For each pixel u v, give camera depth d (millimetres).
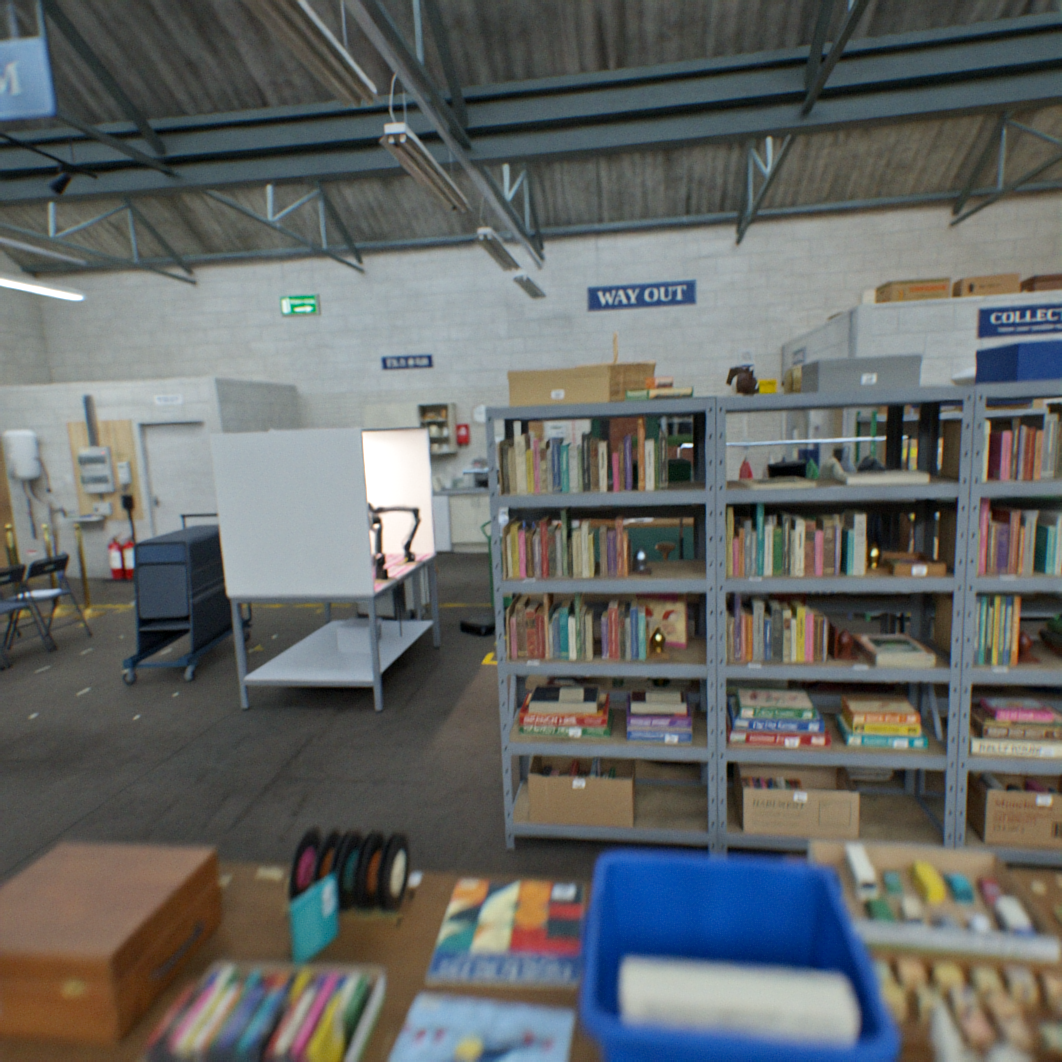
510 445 3100
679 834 3106
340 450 4577
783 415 10161
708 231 10092
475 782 3850
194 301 11350
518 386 2940
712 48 5507
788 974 1443
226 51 5679
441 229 10297
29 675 5952
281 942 1664
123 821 3630
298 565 4740
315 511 4665
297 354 11236
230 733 4619
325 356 11176
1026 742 2893
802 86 5609
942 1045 1069
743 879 1452
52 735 4725
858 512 2945
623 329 10459
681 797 3384
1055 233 9494
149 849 1715
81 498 9770
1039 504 3108
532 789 3202
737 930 1459
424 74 4854
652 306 6151
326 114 6118
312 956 1612
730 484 3075
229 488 4727
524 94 5910
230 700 5188
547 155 6084
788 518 2905
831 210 9710
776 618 2974
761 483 2940
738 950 1461
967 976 1479
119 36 5610
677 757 3054
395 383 11078
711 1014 1064
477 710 4811
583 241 10357
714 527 2881
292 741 4458
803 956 1434
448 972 1543
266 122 6250
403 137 4362
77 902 1537
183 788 3934
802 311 10072
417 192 9677
